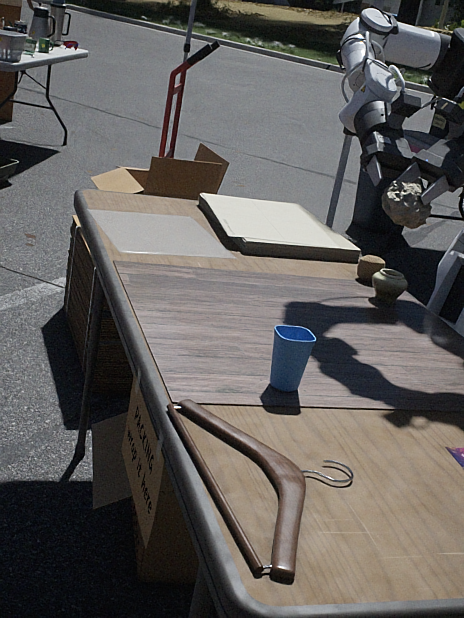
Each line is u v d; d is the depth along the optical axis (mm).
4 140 6535
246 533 1027
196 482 1114
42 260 4080
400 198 1536
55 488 2330
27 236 4383
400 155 1622
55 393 2844
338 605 932
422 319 1899
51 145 6670
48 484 2342
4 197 5012
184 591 2027
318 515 1091
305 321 1753
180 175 3076
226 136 8637
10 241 4264
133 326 1573
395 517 1119
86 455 2516
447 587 997
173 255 2029
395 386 1519
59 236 4486
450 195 7715
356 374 1539
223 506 1055
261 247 2162
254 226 2287
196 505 1068
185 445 1198
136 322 1594
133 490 1398
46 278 3858
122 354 2864
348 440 1299
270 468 1158
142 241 2092
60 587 1964
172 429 1235
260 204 2547
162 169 3042
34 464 2423
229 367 1469
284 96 13466
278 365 1394
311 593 943
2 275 3795
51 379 2934
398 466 1250
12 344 3142
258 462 1190
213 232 2287
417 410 1443
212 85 13105
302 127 10331
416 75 22067
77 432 2631
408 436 1348
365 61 1745
